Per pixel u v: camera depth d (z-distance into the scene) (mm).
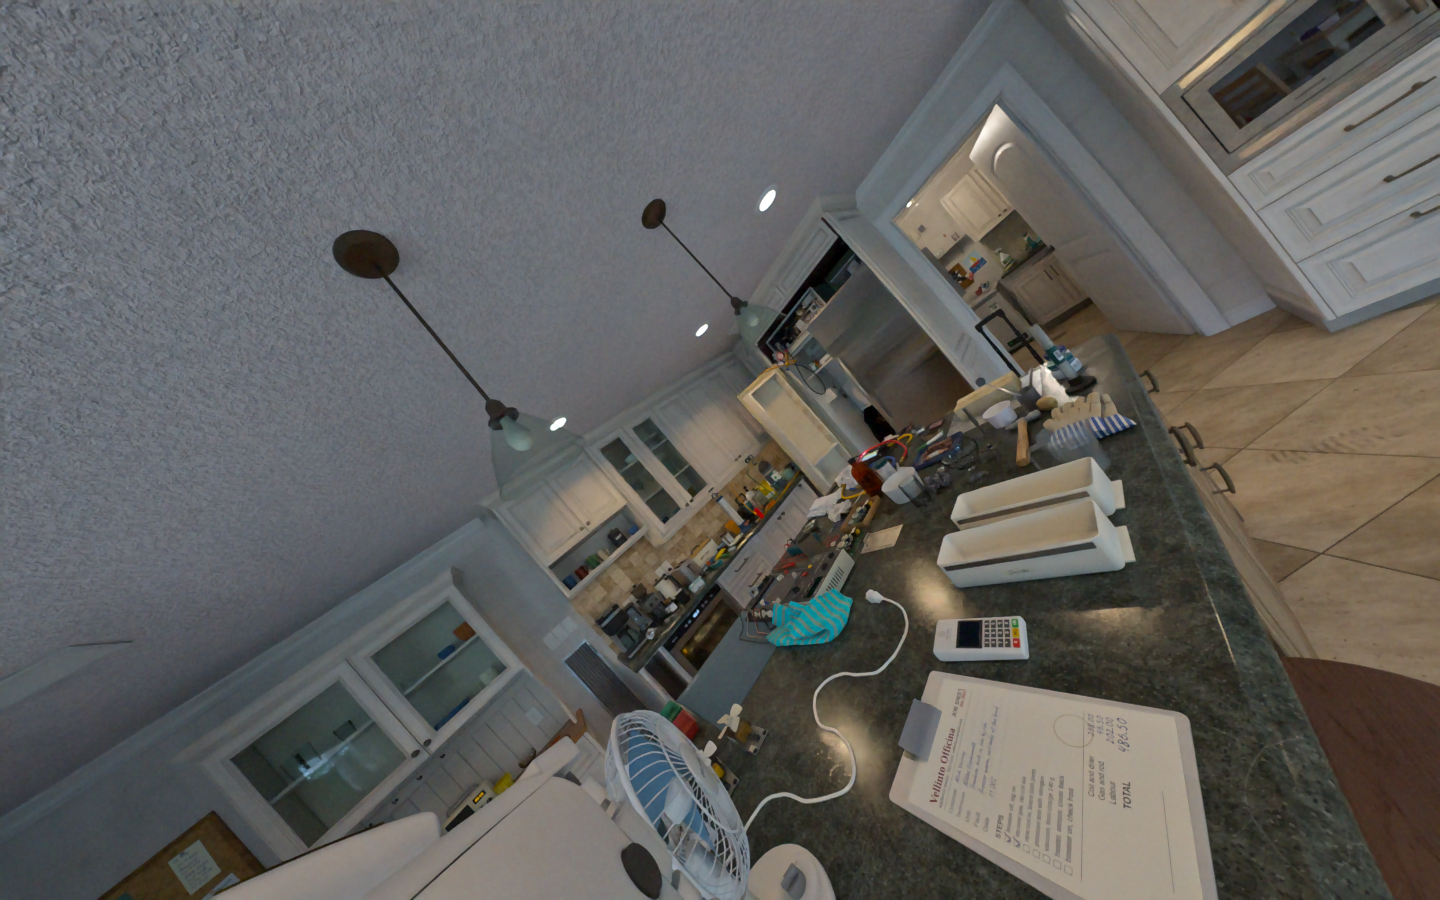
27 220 402
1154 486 551
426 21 518
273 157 516
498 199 831
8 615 714
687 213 1409
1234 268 1681
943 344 2257
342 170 587
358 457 1155
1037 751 394
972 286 4429
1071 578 539
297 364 784
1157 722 337
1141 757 326
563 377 1768
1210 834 265
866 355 2616
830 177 2058
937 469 1220
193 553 952
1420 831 302
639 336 2020
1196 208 1658
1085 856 303
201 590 1075
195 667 1350
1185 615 392
